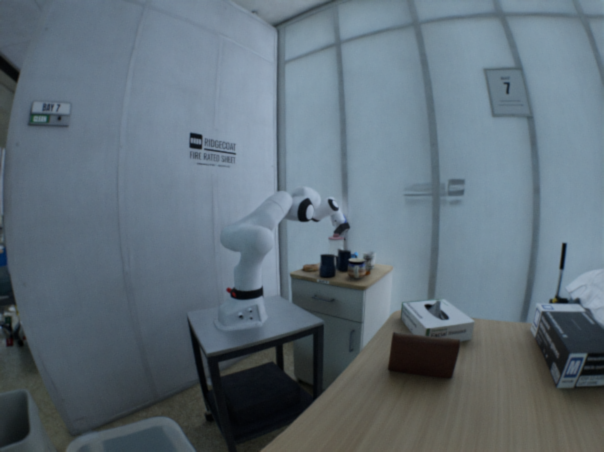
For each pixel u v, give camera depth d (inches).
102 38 32.16
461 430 8.95
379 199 60.75
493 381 12.00
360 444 9.46
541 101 35.24
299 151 73.17
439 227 52.82
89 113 34.31
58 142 30.44
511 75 37.97
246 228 36.74
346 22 59.29
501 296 45.06
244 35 62.26
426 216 54.39
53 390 27.22
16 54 56.28
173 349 50.96
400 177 57.15
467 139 47.05
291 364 66.49
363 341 46.69
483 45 40.31
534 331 15.74
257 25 65.79
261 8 63.31
